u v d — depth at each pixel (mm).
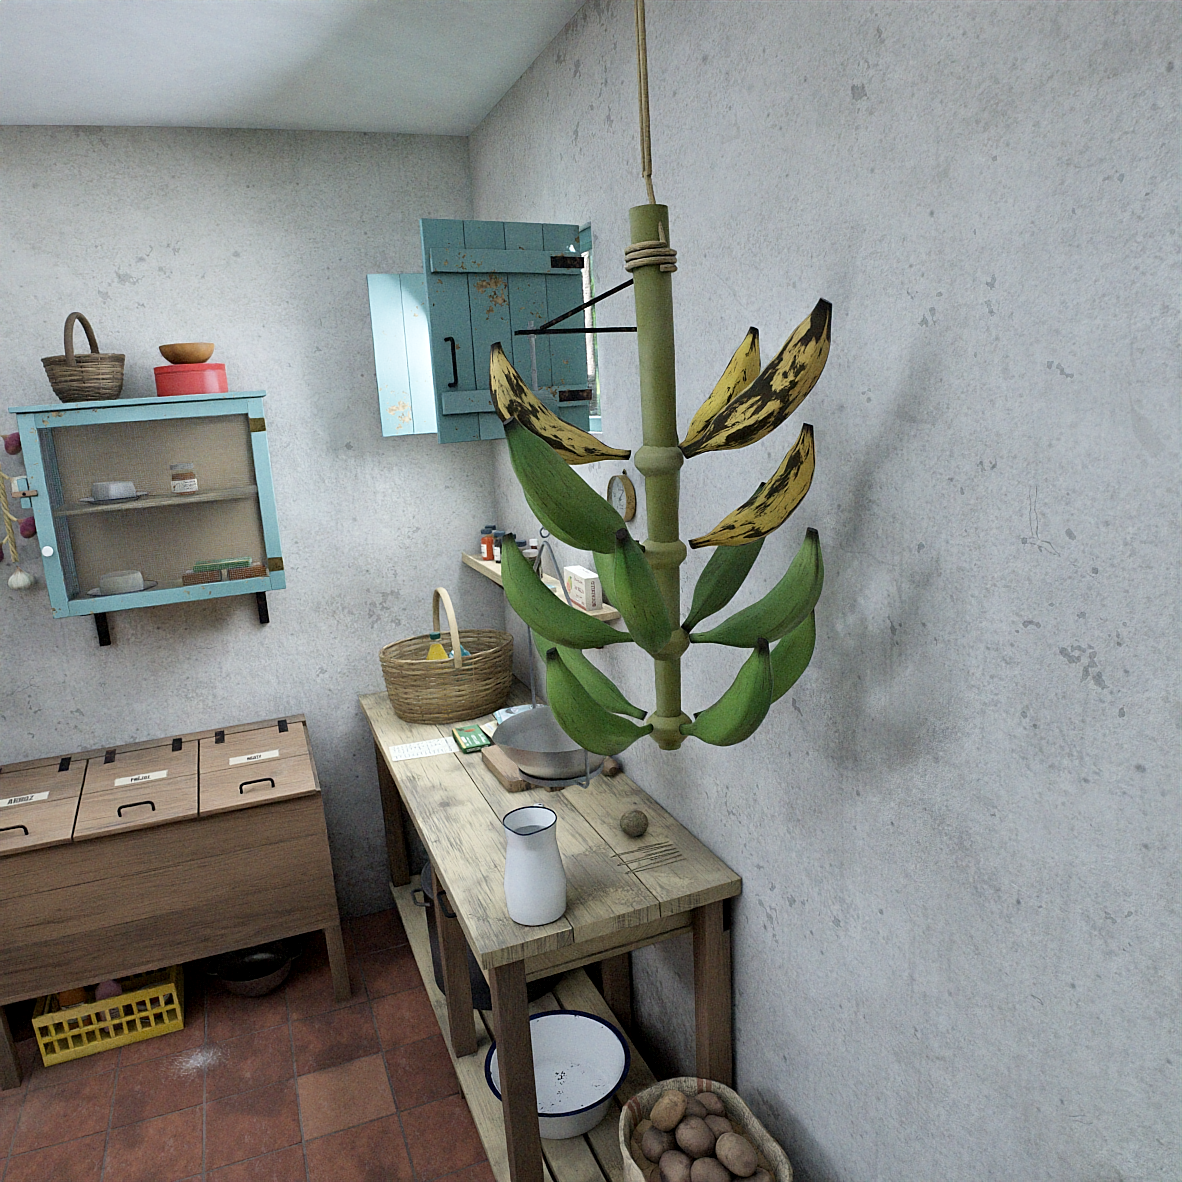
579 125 2007
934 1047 1272
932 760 1205
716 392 1268
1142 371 843
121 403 2309
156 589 2590
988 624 1078
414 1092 2334
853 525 1298
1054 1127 1068
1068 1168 1052
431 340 1911
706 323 1608
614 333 1987
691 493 1753
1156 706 878
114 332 2547
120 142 2458
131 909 2420
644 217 1095
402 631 3056
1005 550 1038
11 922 2302
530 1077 1695
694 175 1573
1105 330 874
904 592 1214
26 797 2461
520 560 1192
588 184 2006
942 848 1207
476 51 2128
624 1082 2157
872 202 1162
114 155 2459
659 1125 1582
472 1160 2104
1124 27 800
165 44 1934
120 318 2547
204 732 2835
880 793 1321
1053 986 1048
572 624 1201
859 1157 1493
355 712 3045
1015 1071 1122
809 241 1298
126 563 2405
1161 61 774
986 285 1007
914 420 1150
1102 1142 999
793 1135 1705
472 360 1964
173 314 2599
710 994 1831
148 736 2795
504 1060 1665
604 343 2047
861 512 1277
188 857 2456
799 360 1034
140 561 2682
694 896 1726
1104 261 863
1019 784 1063
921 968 1280
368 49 2067
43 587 2599
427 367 2696
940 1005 1249
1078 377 912
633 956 2424
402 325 2646
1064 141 882
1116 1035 967
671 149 1635
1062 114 879
